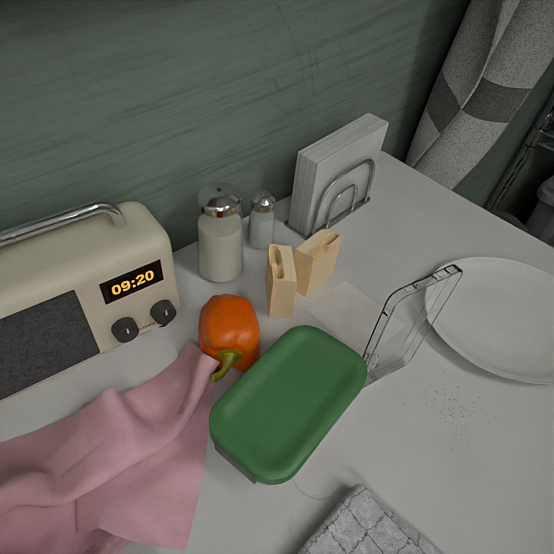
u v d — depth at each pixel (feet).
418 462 1.550
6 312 1.341
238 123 1.916
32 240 1.461
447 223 2.314
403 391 1.715
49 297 1.387
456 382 1.744
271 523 1.422
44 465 1.493
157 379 1.717
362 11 1.957
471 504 1.472
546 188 4.267
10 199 1.526
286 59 1.861
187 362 1.734
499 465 1.552
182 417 1.577
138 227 1.510
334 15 1.876
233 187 1.784
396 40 2.205
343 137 2.028
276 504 1.457
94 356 1.706
